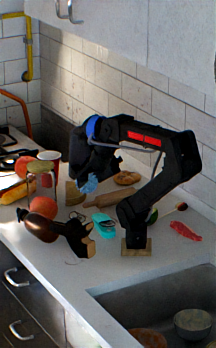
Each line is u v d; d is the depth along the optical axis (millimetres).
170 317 2329
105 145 2166
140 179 2703
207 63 1717
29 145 3061
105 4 2012
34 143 3080
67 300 2056
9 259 2422
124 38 1980
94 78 2868
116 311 2203
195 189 2510
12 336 2616
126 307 2218
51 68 3156
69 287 2111
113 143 2200
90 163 2218
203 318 2309
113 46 2038
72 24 2198
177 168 2000
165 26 1811
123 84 2703
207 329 2237
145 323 2285
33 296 2325
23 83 3245
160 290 2262
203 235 2394
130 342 1912
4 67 3159
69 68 3018
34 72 3249
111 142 2190
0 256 2491
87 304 2044
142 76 2583
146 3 1849
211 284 2328
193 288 2331
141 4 1869
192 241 2358
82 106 3012
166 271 2243
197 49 1733
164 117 2542
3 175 2806
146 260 2250
